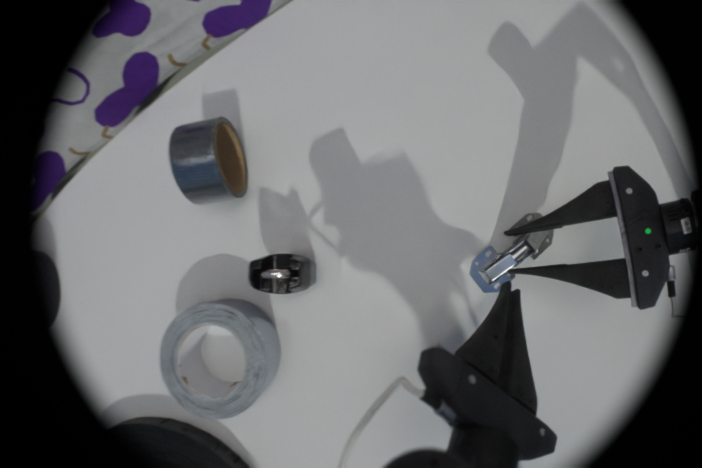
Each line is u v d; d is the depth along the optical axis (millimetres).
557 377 329
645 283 227
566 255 356
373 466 313
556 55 410
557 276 293
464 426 188
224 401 282
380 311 345
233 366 333
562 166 377
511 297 299
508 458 164
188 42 380
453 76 401
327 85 399
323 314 345
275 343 323
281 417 323
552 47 412
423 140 384
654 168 378
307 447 317
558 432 316
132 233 362
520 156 380
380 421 322
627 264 249
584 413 320
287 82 400
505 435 174
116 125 378
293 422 322
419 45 410
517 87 399
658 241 225
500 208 367
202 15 358
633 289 241
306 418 323
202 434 310
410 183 373
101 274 352
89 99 318
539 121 389
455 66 404
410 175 375
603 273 259
